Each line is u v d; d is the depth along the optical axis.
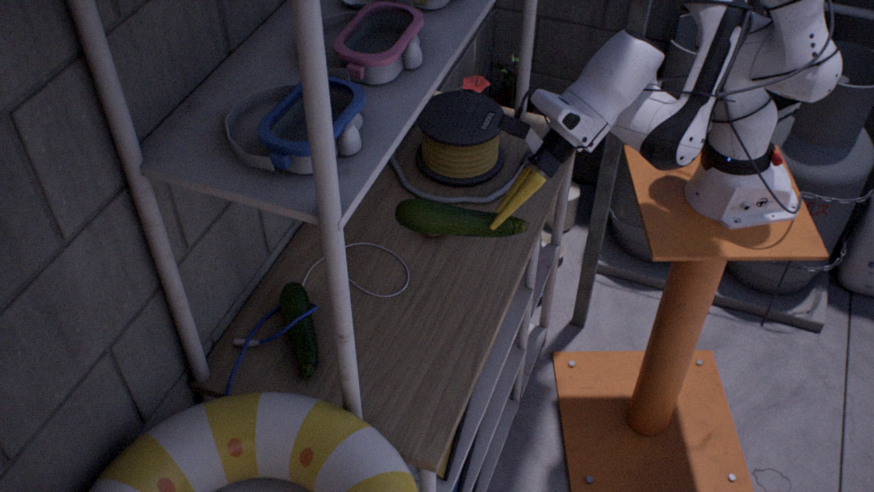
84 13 0.930
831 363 2.463
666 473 2.186
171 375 1.367
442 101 1.787
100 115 1.040
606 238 2.738
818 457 2.244
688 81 1.215
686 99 1.216
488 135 1.711
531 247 1.658
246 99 1.166
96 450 1.222
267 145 1.062
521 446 2.246
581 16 2.563
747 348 2.494
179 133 1.139
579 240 2.793
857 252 2.551
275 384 1.418
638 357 2.446
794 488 2.179
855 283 2.612
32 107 0.931
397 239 1.664
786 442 2.274
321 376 1.431
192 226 1.308
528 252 1.647
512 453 2.231
